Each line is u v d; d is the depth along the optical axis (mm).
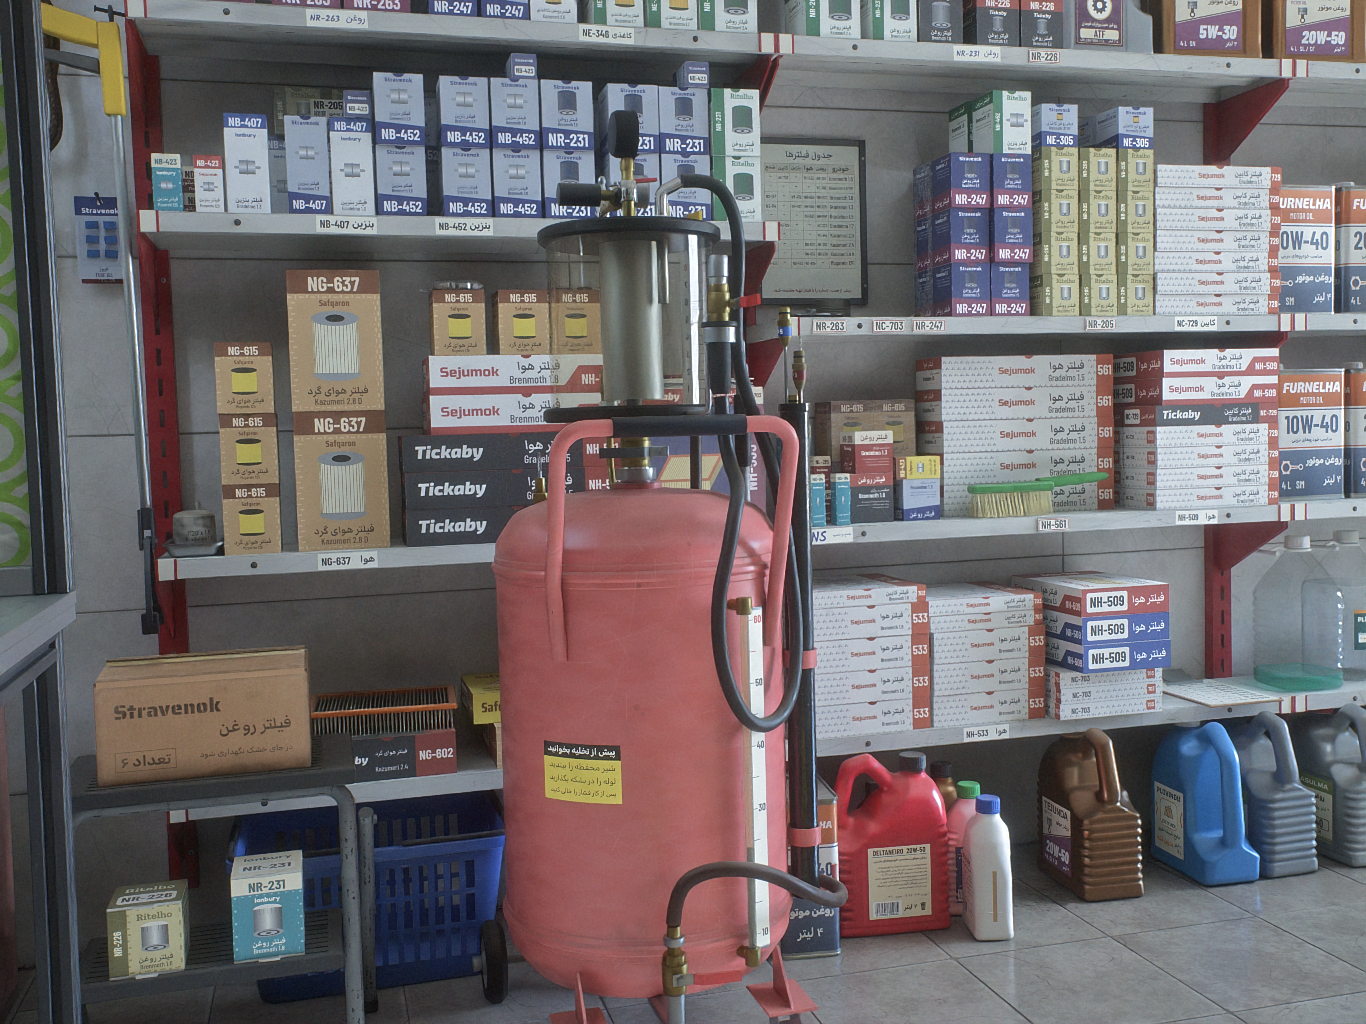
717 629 1628
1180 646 2764
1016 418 2479
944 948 2170
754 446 2257
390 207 2079
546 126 2128
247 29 2082
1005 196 2352
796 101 2484
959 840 2299
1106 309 2423
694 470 2093
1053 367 2493
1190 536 2759
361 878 1829
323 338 2075
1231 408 2508
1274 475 2539
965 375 2446
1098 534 2701
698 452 2092
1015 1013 1930
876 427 2461
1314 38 2571
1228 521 2510
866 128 2524
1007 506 2432
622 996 1732
